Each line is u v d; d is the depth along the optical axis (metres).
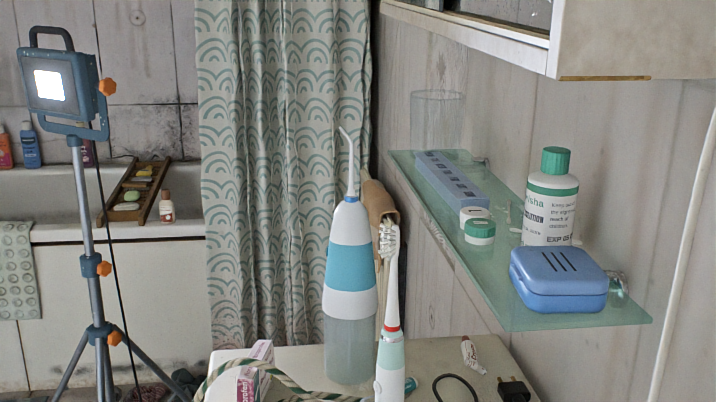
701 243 0.480
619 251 0.594
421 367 0.800
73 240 1.920
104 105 1.304
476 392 0.754
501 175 0.891
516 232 0.684
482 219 0.671
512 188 0.852
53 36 2.377
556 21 0.375
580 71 0.379
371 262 0.730
